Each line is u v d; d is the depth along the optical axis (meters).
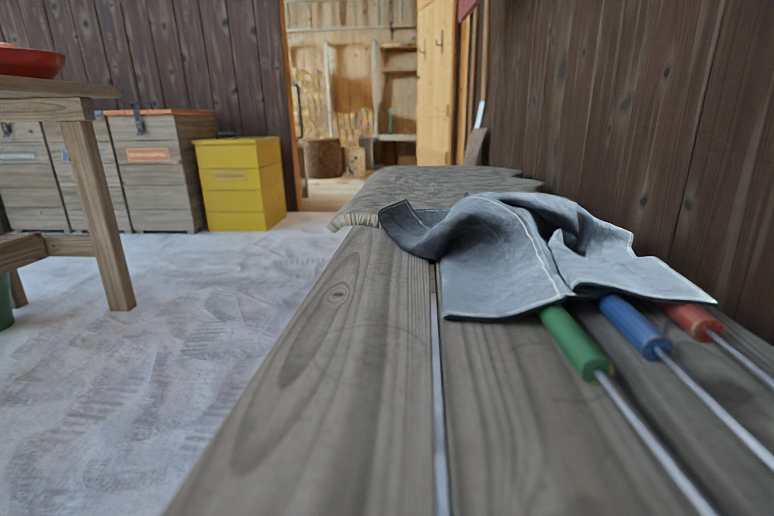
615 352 0.312
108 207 1.313
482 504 0.192
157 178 2.246
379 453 0.222
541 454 0.220
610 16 0.687
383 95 5.467
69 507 0.695
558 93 0.956
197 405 0.939
